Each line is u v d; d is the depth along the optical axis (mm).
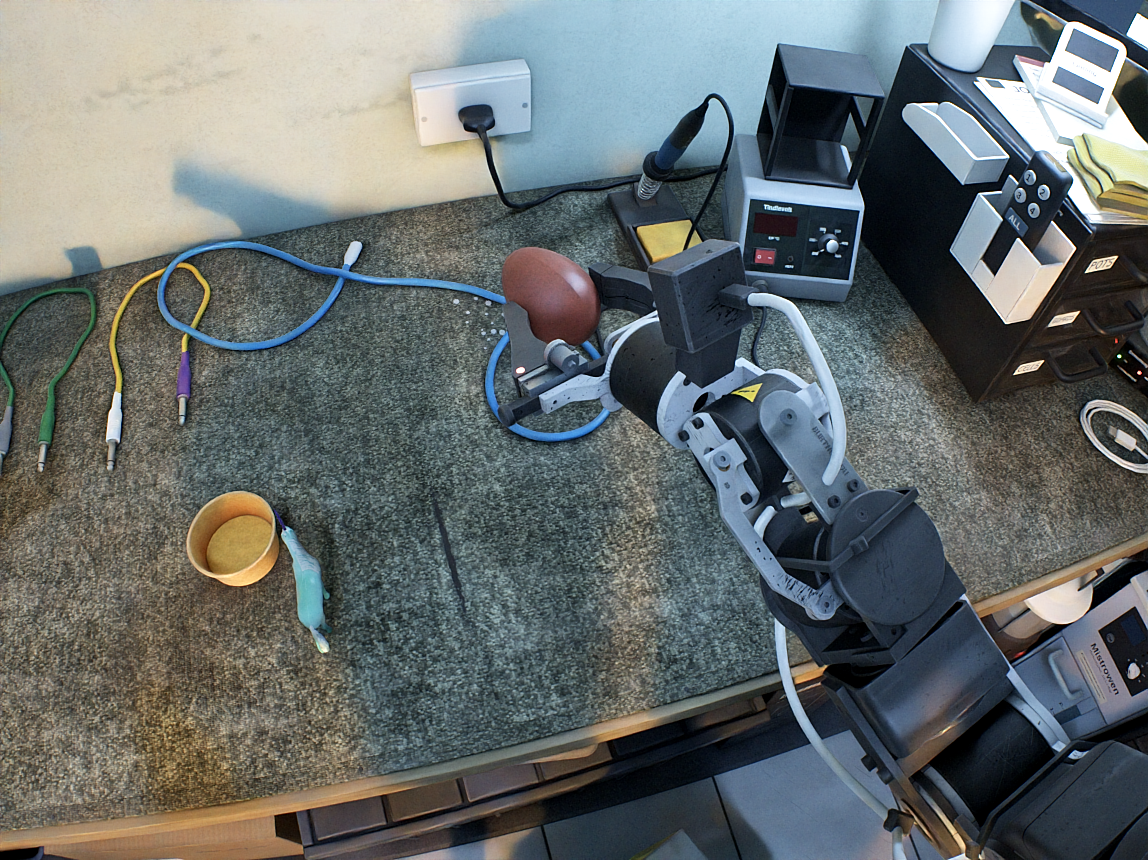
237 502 599
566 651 562
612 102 814
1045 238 568
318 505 628
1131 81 957
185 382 686
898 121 726
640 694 544
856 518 335
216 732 513
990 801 318
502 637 567
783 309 322
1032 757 320
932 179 697
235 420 677
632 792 1214
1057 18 757
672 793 1218
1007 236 586
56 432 662
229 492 591
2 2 532
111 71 622
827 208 726
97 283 779
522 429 670
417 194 847
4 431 646
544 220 846
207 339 719
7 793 469
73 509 615
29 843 464
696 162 914
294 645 557
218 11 613
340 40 673
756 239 742
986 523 632
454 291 778
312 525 617
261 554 561
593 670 554
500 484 646
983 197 598
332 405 689
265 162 756
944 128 606
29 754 488
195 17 610
